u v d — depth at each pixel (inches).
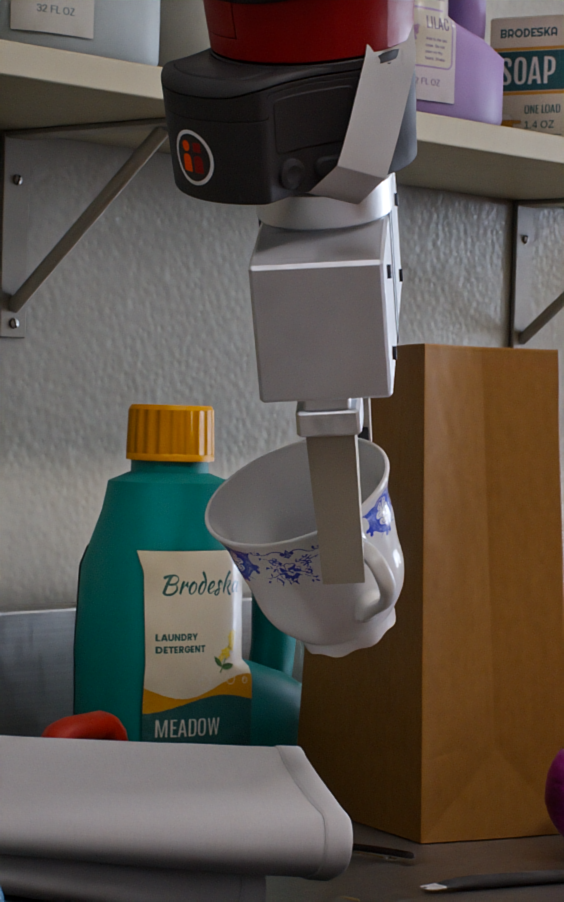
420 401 52.21
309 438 38.80
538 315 76.20
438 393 52.32
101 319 62.26
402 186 70.99
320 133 37.46
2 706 59.17
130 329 63.04
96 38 54.08
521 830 53.79
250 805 41.83
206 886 42.03
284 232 38.82
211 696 56.89
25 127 58.51
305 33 36.84
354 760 55.24
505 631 53.72
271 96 36.71
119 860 40.72
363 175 37.89
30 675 59.81
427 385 52.04
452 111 63.63
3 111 55.36
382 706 54.10
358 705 55.19
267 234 38.79
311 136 37.42
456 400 52.73
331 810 42.12
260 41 37.09
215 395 65.51
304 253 37.76
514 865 50.47
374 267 37.22
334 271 37.28
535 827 53.99
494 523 53.56
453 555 52.79
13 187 59.61
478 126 60.83
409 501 52.85
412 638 52.73
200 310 64.94
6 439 60.04
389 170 38.27
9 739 43.05
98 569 57.08
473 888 47.73
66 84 50.54
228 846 41.14
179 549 56.56
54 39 53.33
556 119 66.98
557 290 76.90
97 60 51.10
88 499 62.19
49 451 61.12
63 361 61.34
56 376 61.19
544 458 54.03
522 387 53.78
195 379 64.91
